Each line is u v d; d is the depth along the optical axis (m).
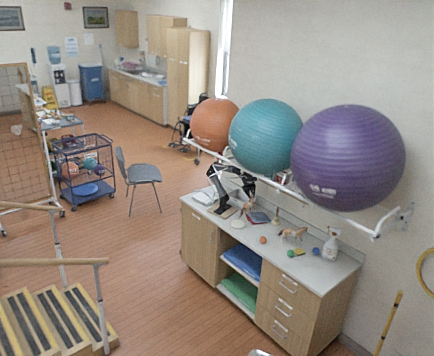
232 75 3.199
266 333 3.139
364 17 2.210
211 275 3.421
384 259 2.567
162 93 7.209
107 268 3.776
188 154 6.464
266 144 2.383
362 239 2.658
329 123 1.984
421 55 2.033
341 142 1.908
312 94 2.637
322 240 2.922
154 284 3.601
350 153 1.887
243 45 3.006
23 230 4.292
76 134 7.096
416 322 2.515
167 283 3.620
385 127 1.935
